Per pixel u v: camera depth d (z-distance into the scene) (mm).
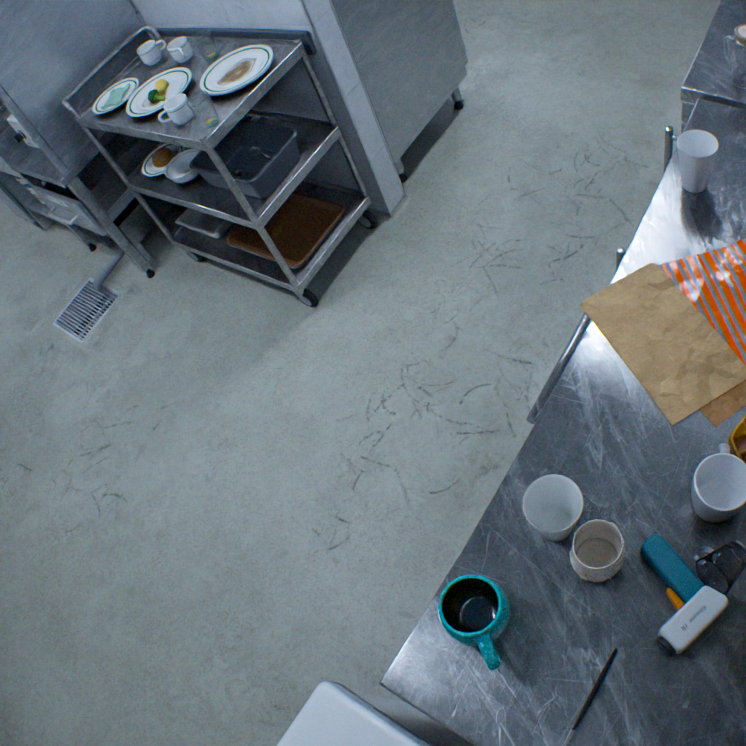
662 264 1105
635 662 791
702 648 769
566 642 837
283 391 2323
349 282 2502
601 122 2560
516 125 2699
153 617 1997
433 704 845
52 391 2720
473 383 2104
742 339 981
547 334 2114
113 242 3157
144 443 2396
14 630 2121
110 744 1790
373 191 2530
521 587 898
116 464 2385
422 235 2517
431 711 841
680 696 746
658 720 739
